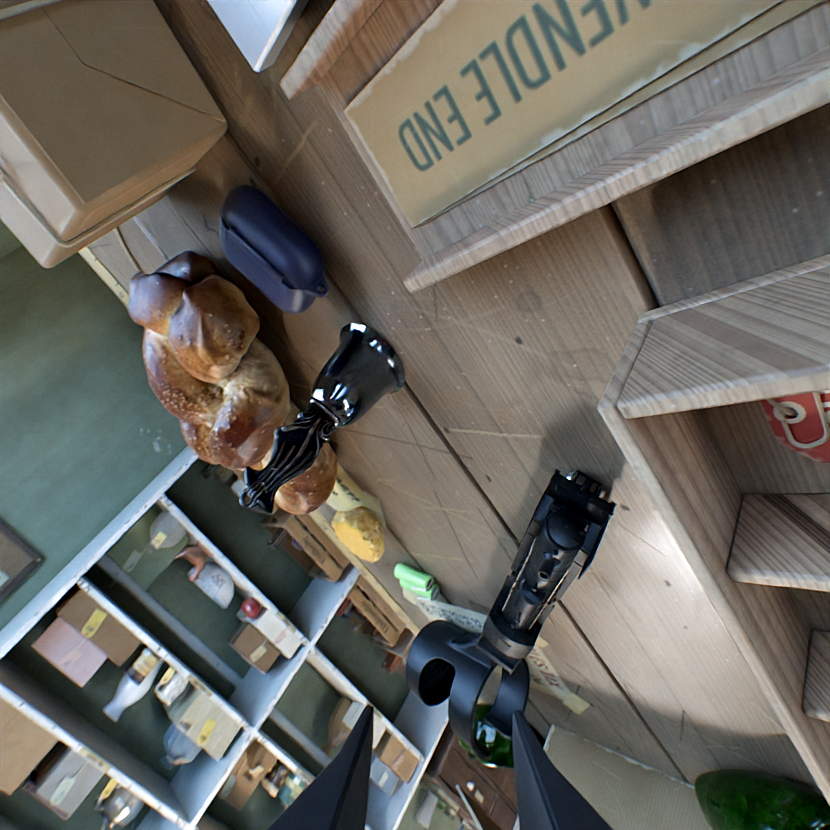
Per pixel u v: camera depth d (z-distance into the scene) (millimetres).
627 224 174
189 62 238
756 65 126
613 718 464
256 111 239
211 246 340
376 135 201
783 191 143
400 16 168
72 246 265
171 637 2070
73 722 1705
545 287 210
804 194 141
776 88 116
